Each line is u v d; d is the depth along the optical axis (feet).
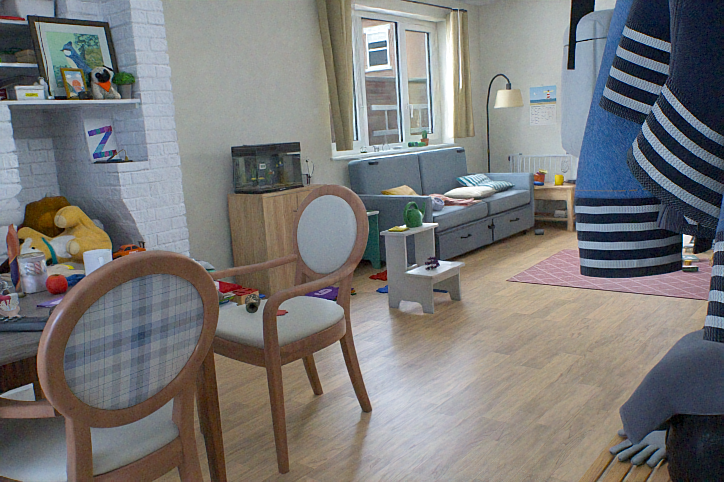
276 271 14.729
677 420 3.805
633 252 1.876
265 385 10.025
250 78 15.582
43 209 11.344
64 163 13.140
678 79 1.403
